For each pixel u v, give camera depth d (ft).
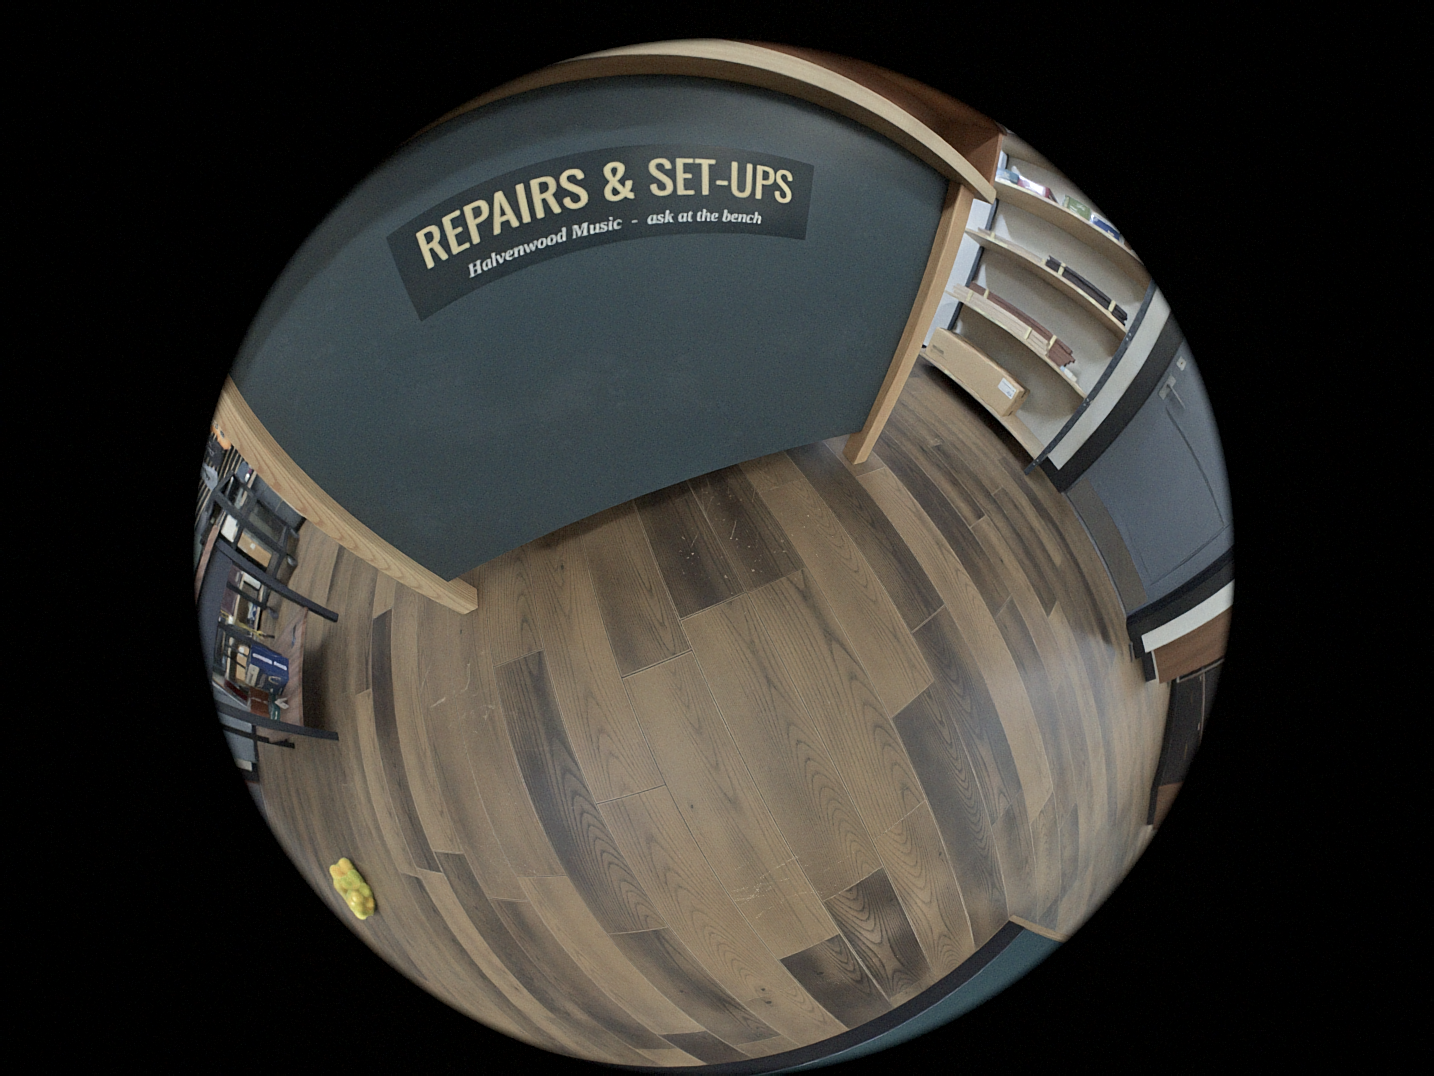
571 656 1.848
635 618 1.989
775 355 1.398
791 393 1.705
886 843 1.175
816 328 1.295
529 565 2.172
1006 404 2.807
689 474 2.018
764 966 0.659
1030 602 1.964
